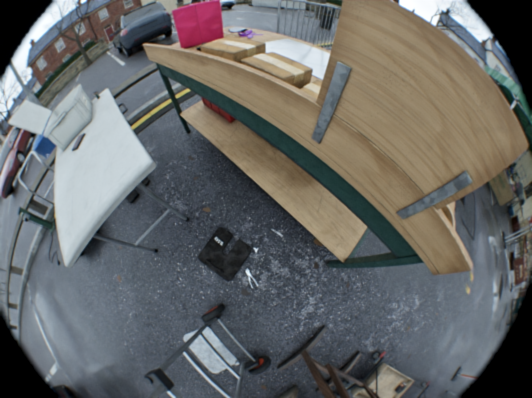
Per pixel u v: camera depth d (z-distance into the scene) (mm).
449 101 94
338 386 346
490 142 59
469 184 118
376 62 145
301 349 786
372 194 326
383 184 284
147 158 488
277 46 654
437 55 68
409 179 225
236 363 730
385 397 382
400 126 184
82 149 533
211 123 1189
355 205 450
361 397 277
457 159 124
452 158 132
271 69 393
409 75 121
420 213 237
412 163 203
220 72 414
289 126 393
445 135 126
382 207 323
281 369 719
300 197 954
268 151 1079
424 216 231
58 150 560
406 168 219
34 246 817
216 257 1041
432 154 161
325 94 254
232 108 591
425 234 246
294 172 1019
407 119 167
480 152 82
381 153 246
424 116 141
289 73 385
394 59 122
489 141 60
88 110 603
